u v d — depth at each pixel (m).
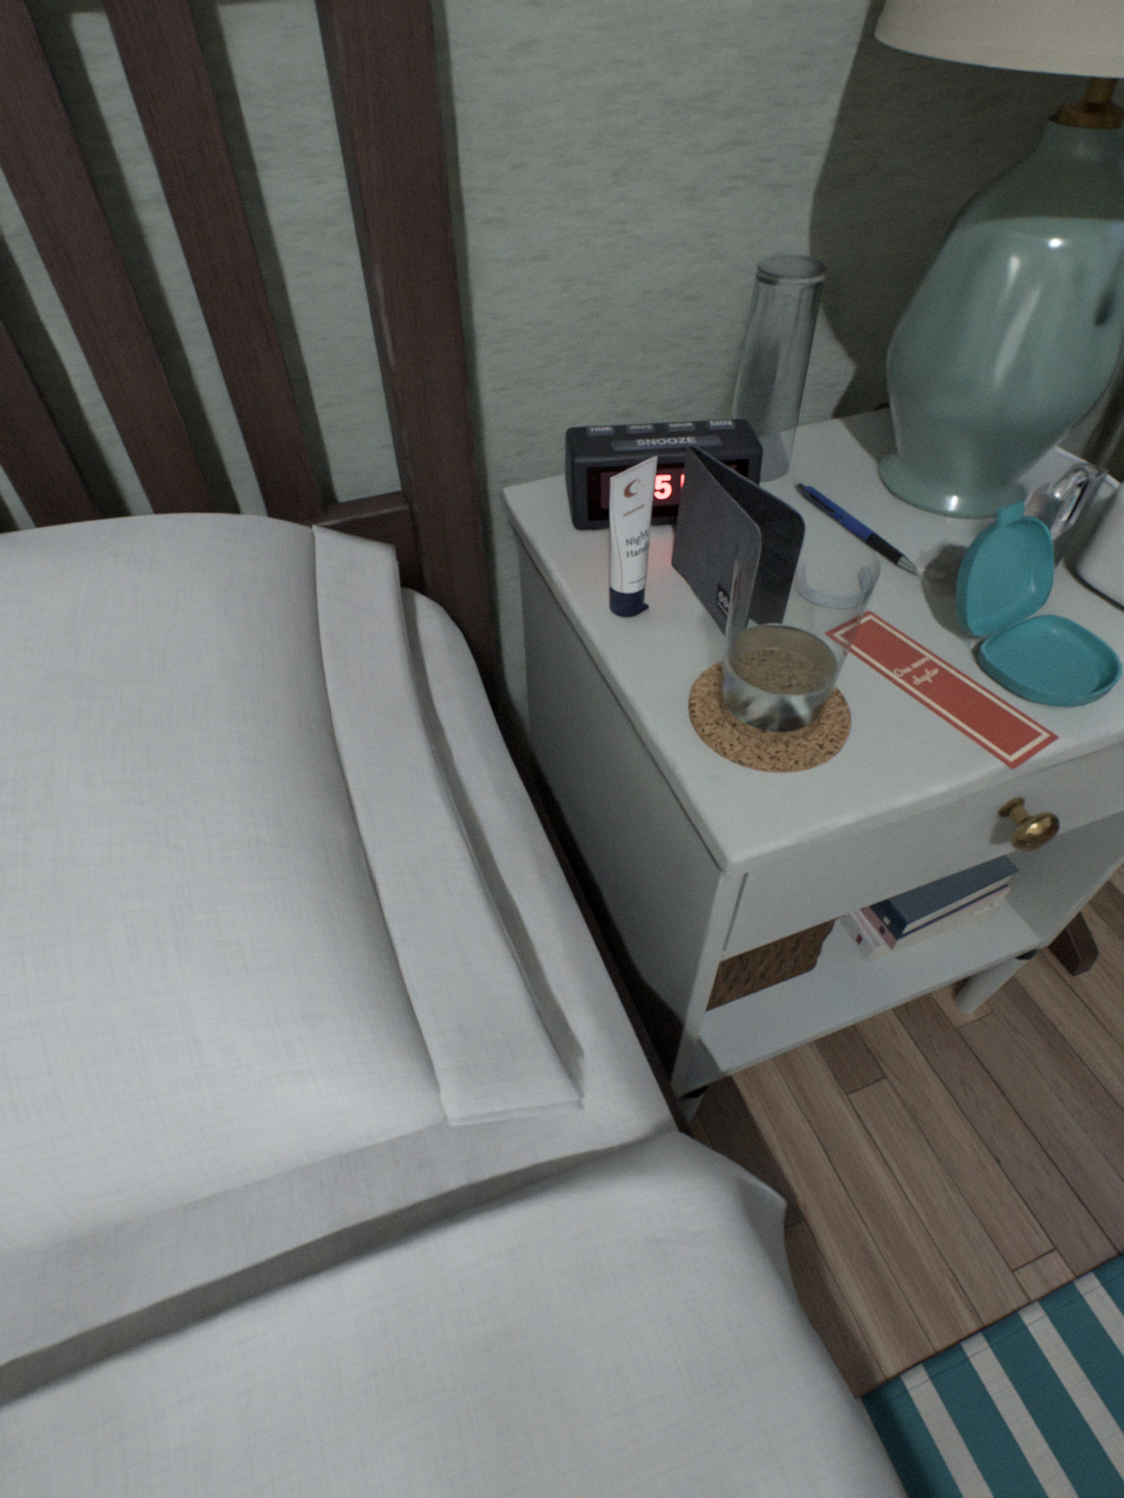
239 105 0.504
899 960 0.861
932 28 0.433
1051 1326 0.784
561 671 0.705
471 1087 0.320
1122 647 0.539
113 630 0.396
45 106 0.435
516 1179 0.359
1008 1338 0.778
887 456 0.693
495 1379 0.297
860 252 0.725
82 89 0.474
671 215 0.644
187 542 0.466
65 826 0.312
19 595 0.402
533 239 0.619
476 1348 0.303
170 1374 0.294
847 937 0.881
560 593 0.598
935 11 0.429
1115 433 1.025
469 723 0.557
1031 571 0.545
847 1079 0.950
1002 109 0.680
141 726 0.353
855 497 0.671
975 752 0.477
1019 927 0.886
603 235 0.636
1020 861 0.873
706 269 0.685
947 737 0.485
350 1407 0.292
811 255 0.710
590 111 0.574
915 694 0.510
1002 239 0.516
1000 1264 0.823
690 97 0.591
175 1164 0.281
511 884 0.464
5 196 0.495
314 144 0.531
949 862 0.600
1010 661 0.528
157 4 0.424
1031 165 0.512
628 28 0.548
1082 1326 0.783
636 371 0.727
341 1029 0.299
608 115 0.580
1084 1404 0.744
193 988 0.288
